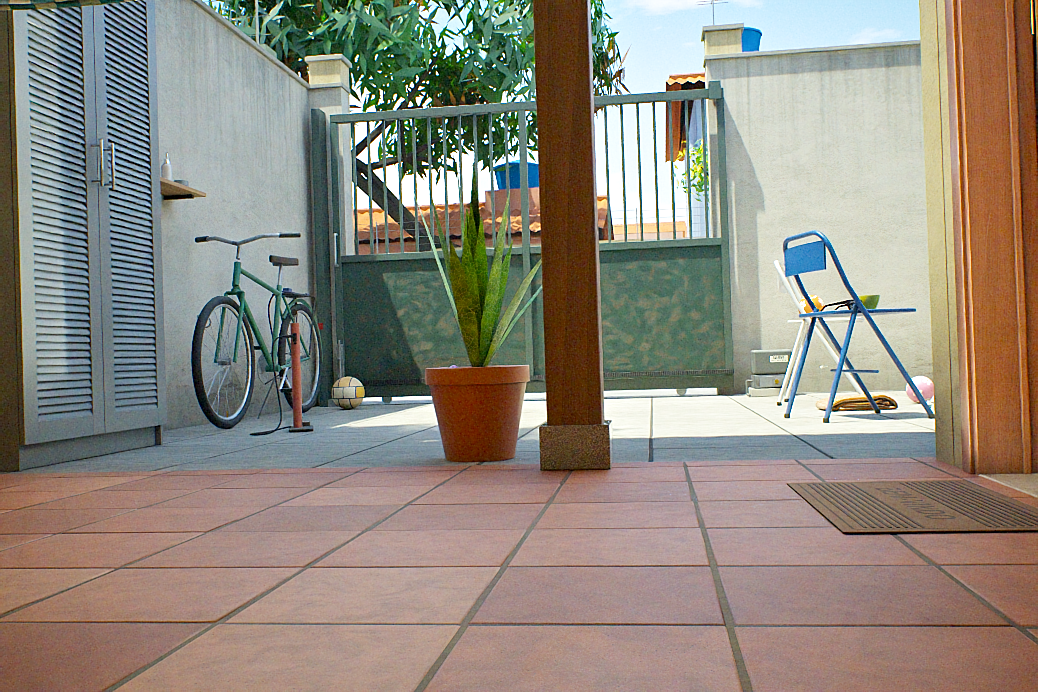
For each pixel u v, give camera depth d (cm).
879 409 434.1
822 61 652.6
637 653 99.1
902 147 645.2
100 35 353.8
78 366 334.9
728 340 650.0
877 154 647.3
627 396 688.5
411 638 107.2
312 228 700.1
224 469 289.9
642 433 369.0
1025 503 182.9
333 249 697.9
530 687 90.1
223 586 135.4
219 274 547.0
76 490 251.3
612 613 114.8
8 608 126.8
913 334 643.4
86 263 341.6
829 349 506.2
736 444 313.9
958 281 228.3
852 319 392.1
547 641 104.4
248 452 344.9
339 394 625.7
